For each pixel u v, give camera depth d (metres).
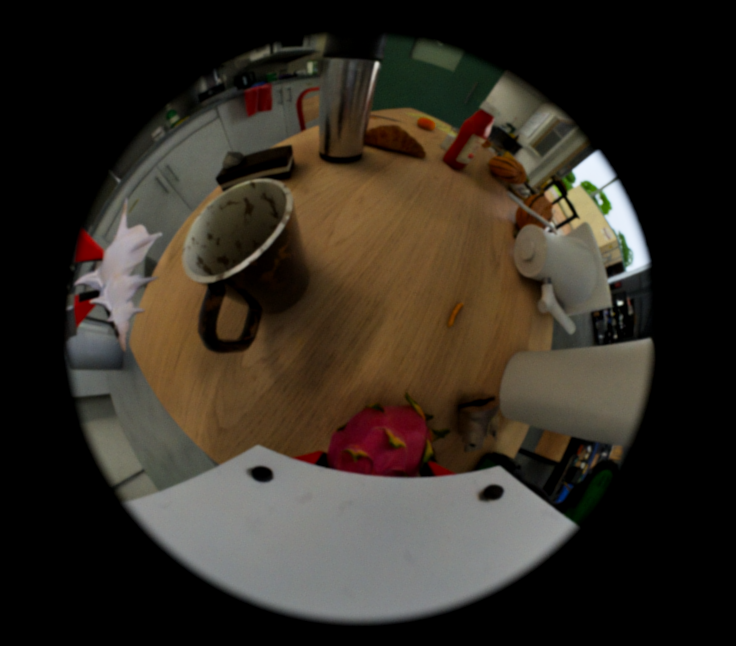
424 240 0.193
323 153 0.178
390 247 0.185
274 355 0.154
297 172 0.186
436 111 0.582
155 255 0.497
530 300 0.218
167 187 0.301
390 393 0.164
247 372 0.148
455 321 0.184
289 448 0.143
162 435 0.137
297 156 0.193
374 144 0.210
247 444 0.135
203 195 0.611
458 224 0.209
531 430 1.028
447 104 0.448
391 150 0.223
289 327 0.159
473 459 0.166
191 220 0.154
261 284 0.092
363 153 0.210
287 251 0.090
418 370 0.171
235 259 0.130
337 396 0.157
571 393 0.072
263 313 0.152
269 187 0.081
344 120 0.114
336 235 0.178
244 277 0.075
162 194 0.299
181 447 0.146
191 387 0.132
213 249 0.096
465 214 0.217
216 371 0.142
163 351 0.128
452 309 0.186
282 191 0.079
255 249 0.148
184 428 0.120
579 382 0.066
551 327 0.226
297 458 0.072
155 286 0.133
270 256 0.078
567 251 0.118
